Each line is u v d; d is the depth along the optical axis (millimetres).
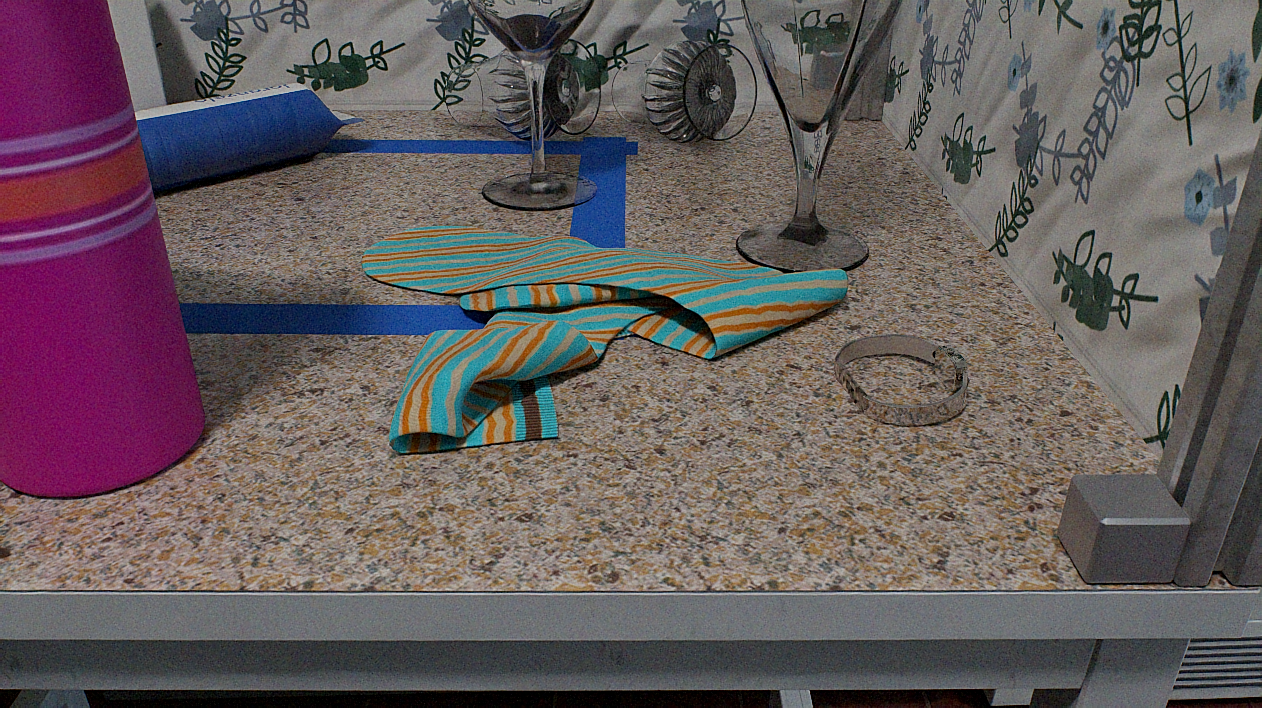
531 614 333
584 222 621
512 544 348
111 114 333
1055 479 384
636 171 711
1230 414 300
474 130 800
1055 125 493
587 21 820
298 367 458
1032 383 449
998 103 569
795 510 366
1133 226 417
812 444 405
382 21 818
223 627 334
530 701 1366
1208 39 362
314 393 438
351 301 520
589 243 582
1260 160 285
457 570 336
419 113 844
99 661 355
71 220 328
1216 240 357
